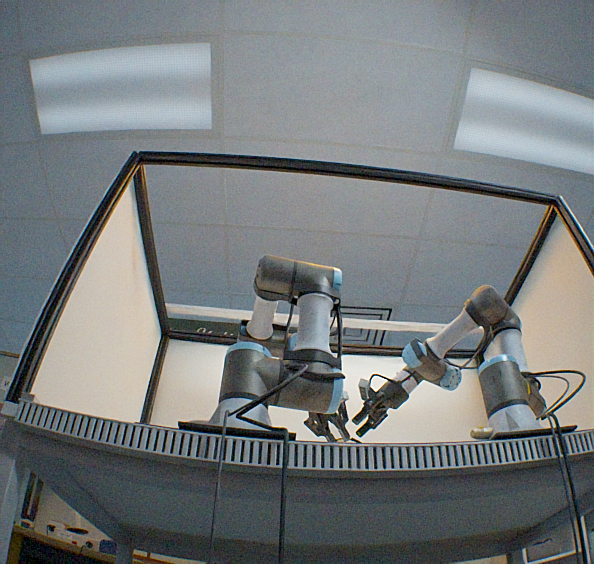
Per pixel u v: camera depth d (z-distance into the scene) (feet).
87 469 1.946
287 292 3.156
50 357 2.626
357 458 1.996
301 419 5.128
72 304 2.981
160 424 4.842
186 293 10.622
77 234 9.391
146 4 6.070
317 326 2.921
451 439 5.052
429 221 9.106
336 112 7.546
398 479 2.043
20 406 1.907
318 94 7.319
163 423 4.858
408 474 1.986
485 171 8.241
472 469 1.992
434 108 7.416
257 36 6.593
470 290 10.451
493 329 3.391
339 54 6.811
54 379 2.676
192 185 8.578
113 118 7.499
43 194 8.608
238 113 7.561
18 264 10.051
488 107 7.306
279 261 3.125
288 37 6.613
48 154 7.940
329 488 1.987
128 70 6.871
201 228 9.298
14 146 7.730
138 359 4.698
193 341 5.777
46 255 9.833
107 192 3.476
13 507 1.682
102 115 7.439
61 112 7.313
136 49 6.612
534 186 8.404
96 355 3.476
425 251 9.652
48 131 7.566
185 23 6.372
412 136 7.819
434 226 9.190
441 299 10.663
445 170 8.274
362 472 1.950
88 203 8.817
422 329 5.707
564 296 4.079
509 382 2.659
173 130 7.724
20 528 3.900
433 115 7.510
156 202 8.840
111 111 7.397
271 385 2.587
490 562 6.045
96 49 6.515
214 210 8.988
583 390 3.523
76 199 8.736
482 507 2.726
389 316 11.163
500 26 6.241
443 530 3.143
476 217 8.999
